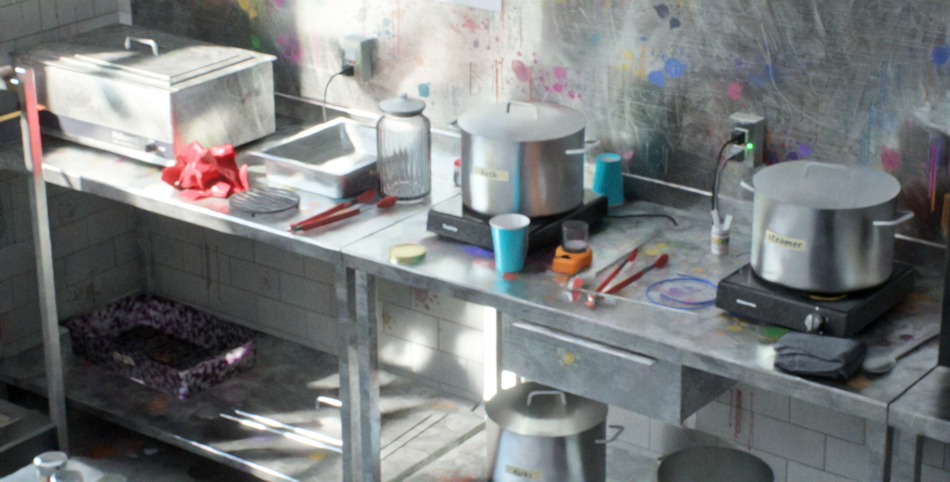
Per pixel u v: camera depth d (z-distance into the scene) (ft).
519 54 16.414
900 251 14.756
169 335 19.191
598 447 15.720
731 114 15.325
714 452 15.549
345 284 15.377
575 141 15.039
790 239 13.519
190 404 17.796
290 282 18.976
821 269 13.507
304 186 16.332
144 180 16.629
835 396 12.780
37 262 16.892
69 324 18.729
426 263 14.832
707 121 15.479
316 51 17.824
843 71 14.623
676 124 15.666
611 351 13.711
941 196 14.448
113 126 17.076
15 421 17.429
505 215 14.730
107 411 17.697
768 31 14.905
